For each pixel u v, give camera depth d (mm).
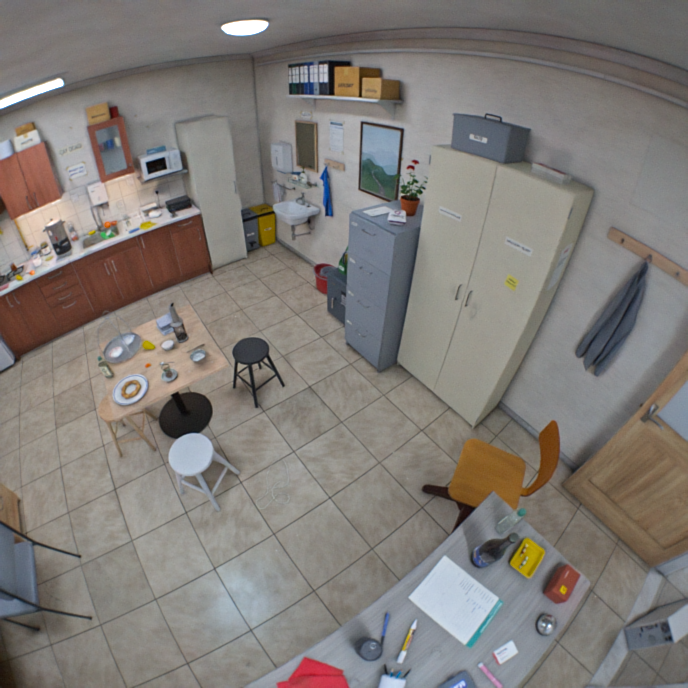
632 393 1582
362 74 2053
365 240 2330
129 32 1172
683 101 739
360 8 1251
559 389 2080
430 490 2086
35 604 1073
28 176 2393
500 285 1793
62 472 2162
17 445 2287
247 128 3873
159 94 2976
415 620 876
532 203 1411
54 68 1377
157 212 3535
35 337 3114
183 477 2075
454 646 798
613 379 1681
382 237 2172
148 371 2033
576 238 1572
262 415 2656
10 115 2078
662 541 1359
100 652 1262
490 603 891
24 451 2253
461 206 1782
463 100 1753
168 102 3097
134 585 1629
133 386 1931
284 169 3687
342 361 3088
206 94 3291
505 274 1734
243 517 2040
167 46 1854
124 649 1312
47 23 640
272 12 1309
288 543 1918
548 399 2192
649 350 1413
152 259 3622
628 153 1119
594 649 1166
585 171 1369
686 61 552
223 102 3474
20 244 2896
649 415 1316
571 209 1248
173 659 1322
